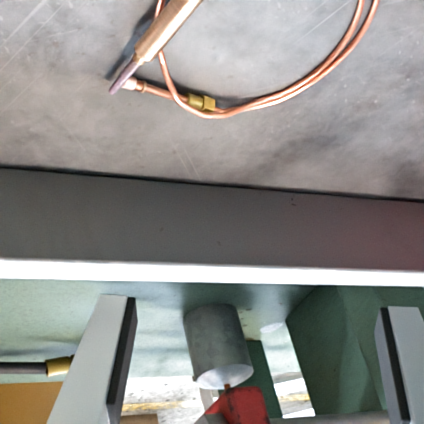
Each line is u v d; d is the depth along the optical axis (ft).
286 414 6.474
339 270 1.303
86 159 1.185
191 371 3.122
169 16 0.916
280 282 1.293
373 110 1.230
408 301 2.006
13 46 0.957
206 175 1.291
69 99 1.061
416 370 0.472
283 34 1.038
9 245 1.066
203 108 1.092
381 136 1.299
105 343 0.500
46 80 1.020
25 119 1.078
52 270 1.100
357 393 2.372
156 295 2.455
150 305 2.509
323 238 1.337
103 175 1.231
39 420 3.787
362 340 2.031
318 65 1.108
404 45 1.109
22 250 1.069
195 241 1.211
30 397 3.804
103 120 1.114
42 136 1.117
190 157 1.237
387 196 1.480
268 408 2.775
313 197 1.402
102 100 1.077
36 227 1.106
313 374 2.627
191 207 1.259
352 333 2.414
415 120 1.278
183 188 1.282
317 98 1.173
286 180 1.356
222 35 1.016
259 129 1.211
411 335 0.499
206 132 1.189
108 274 1.144
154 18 0.966
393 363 0.483
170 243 1.187
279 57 1.076
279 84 1.126
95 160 1.192
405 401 0.458
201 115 1.087
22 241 1.079
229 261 1.211
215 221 1.259
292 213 1.349
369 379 2.316
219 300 2.586
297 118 1.207
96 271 1.129
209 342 2.511
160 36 0.936
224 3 0.968
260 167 1.304
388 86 1.184
